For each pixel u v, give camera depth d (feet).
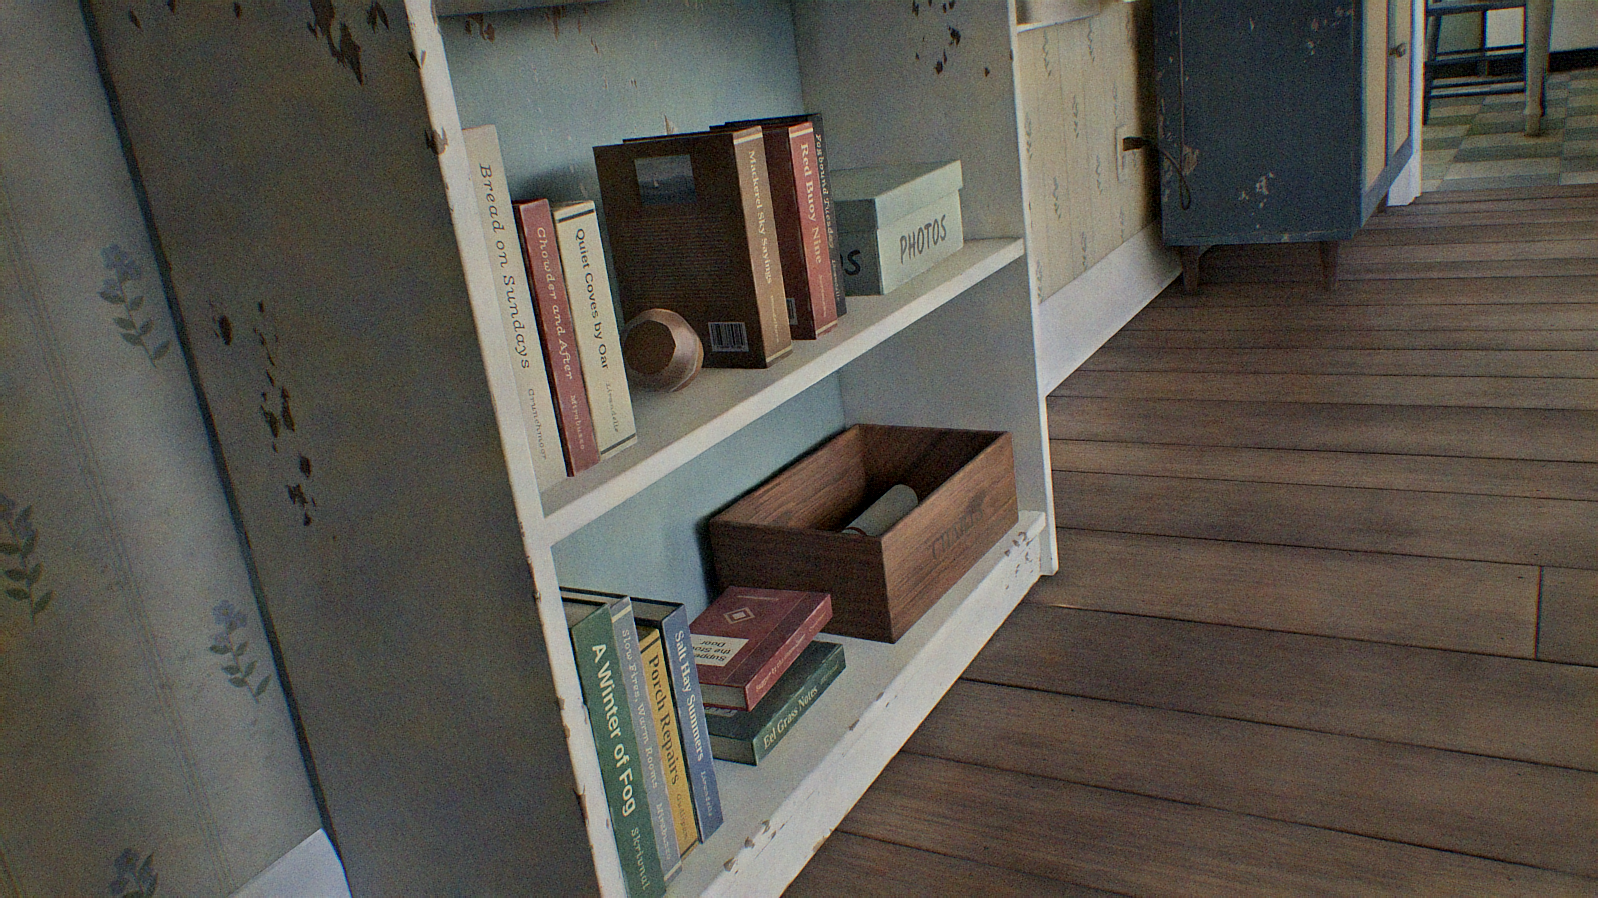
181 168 2.755
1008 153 4.896
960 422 5.400
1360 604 4.849
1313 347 8.021
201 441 3.038
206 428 3.036
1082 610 5.105
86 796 2.838
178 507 2.995
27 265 2.674
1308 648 4.593
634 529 4.425
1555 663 4.285
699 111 4.635
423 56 2.331
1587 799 3.612
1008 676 4.695
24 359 2.678
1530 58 14.253
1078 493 6.274
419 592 2.850
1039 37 7.634
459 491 2.669
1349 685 4.329
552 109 3.968
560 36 3.983
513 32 3.806
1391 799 3.731
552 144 3.975
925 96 4.982
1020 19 6.020
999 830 3.846
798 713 4.014
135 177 2.843
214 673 3.097
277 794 3.269
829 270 3.896
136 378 2.891
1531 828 3.530
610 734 3.066
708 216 3.529
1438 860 3.459
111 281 2.831
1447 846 3.505
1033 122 7.617
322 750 3.267
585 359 2.932
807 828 3.803
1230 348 8.253
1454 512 5.494
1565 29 19.503
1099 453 6.762
